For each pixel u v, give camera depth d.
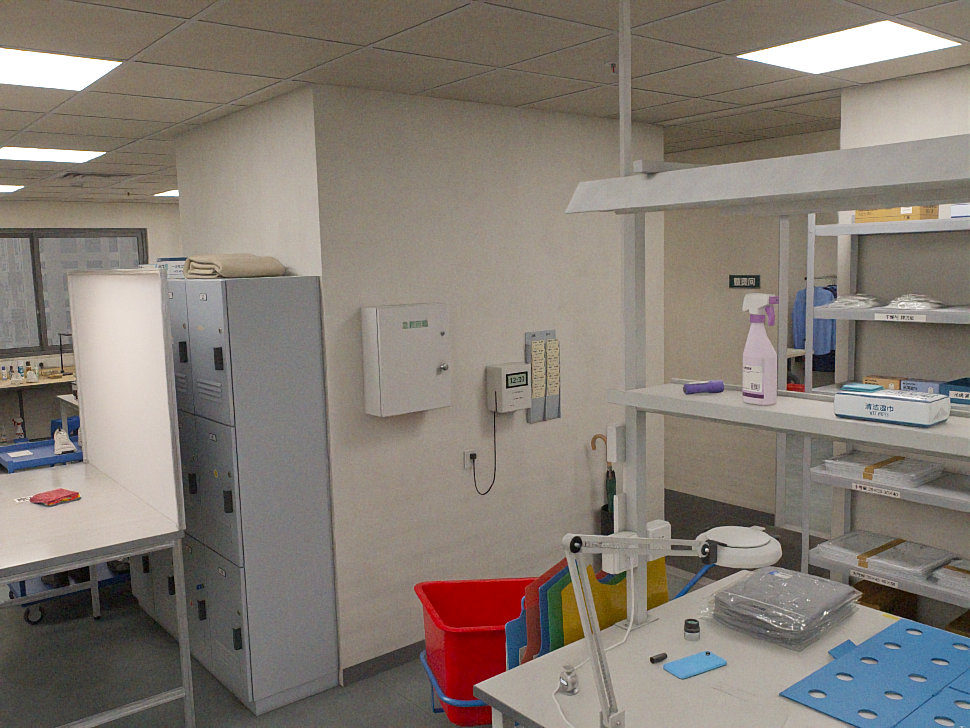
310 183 3.494
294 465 3.506
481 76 3.377
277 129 3.676
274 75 3.252
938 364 3.640
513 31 2.724
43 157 5.334
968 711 1.804
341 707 3.544
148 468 3.549
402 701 3.578
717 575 4.875
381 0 2.363
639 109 4.231
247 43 2.775
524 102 3.965
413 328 3.617
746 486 5.866
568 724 1.807
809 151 5.263
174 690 3.297
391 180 3.670
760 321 1.911
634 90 3.756
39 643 4.241
